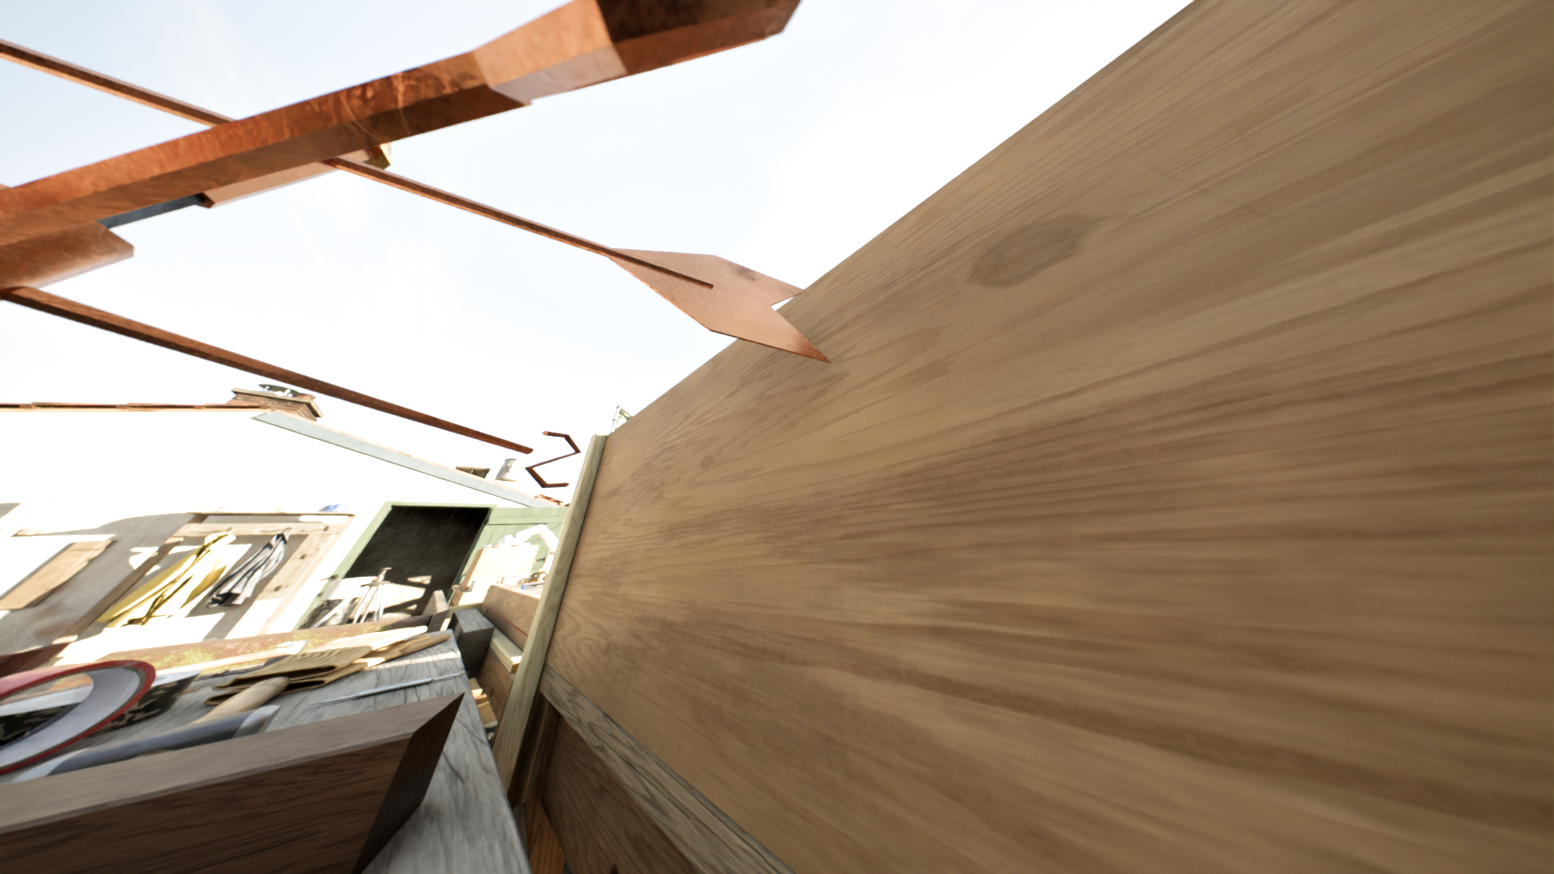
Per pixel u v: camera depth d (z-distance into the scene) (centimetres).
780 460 25.7
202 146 5.1
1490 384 7.8
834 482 20.9
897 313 22.8
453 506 390.0
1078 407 13.4
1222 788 8.2
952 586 14.1
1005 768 10.9
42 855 12.4
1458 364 8.2
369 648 46.7
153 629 234.1
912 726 13.1
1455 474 7.7
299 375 11.6
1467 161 9.2
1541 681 6.4
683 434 41.5
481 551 185.9
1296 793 7.6
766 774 16.6
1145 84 16.6
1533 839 6.0
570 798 33.6
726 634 22.5
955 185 23.7
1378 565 7.9
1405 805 6.8
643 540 37.7
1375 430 8.6
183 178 5.4
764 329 20.8
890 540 16.8
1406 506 7.9
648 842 24.3
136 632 229.6
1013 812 10.4
